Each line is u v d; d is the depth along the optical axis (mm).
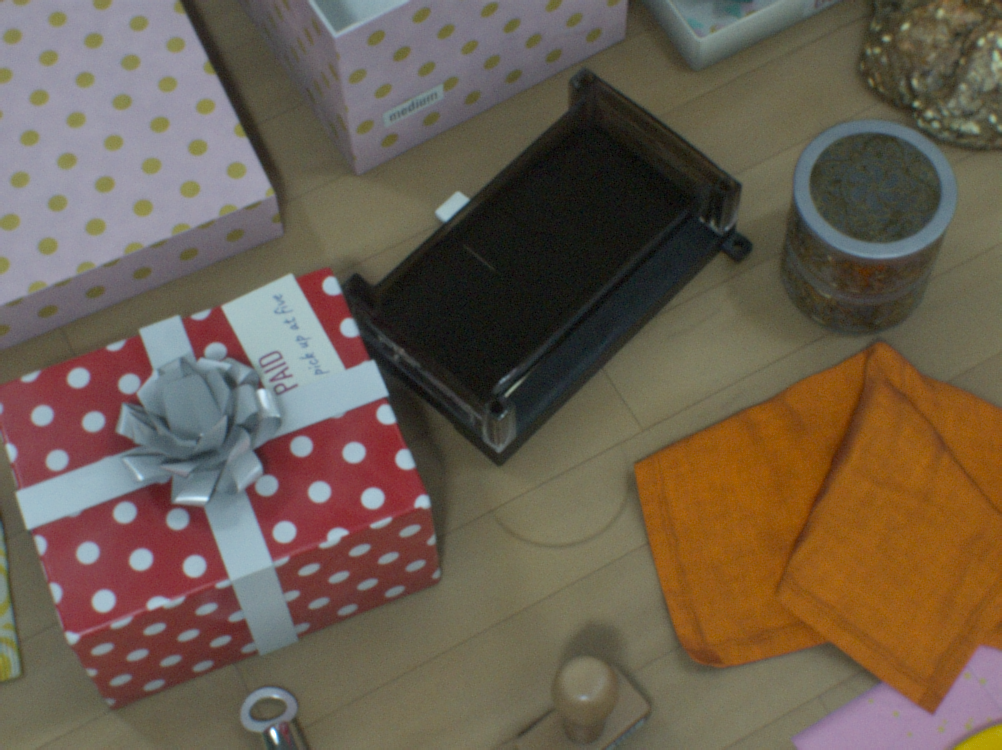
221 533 721
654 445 822
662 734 765
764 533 798
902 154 804
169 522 725
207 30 926
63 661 786
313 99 888
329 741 768
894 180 799
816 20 919
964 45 871
